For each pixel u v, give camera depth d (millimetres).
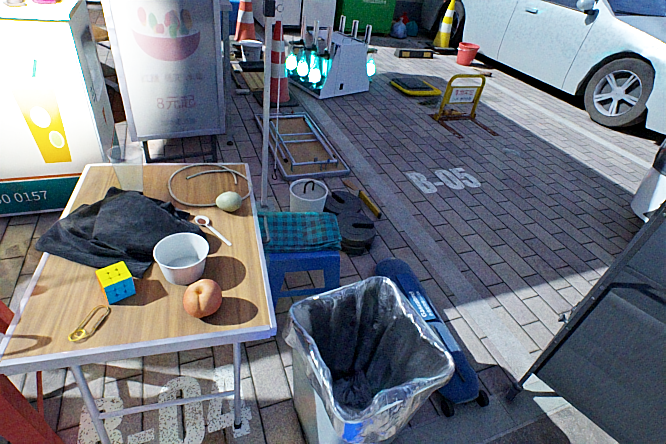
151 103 1760
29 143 1540
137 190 1124
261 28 5314
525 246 2031
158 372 1241
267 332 800
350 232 1800
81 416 1108
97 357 710
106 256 887
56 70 1422
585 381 1115
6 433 859
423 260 1840
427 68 4700
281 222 1384
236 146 2516
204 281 778
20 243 1610
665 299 964
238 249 980
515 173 2705
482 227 2122
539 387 1366
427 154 2775
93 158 1668
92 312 772
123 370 1232
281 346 1372
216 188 1189
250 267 934
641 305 939
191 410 1159
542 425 1258
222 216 1080
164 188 1150
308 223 1396
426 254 1877
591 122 3818
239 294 862
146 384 1205
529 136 3306
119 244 871
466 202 2312
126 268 806
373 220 2049
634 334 973
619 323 992
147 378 1221
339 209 2014
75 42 1428
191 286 776
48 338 714
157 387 1202
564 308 1699
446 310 1605
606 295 994
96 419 933
